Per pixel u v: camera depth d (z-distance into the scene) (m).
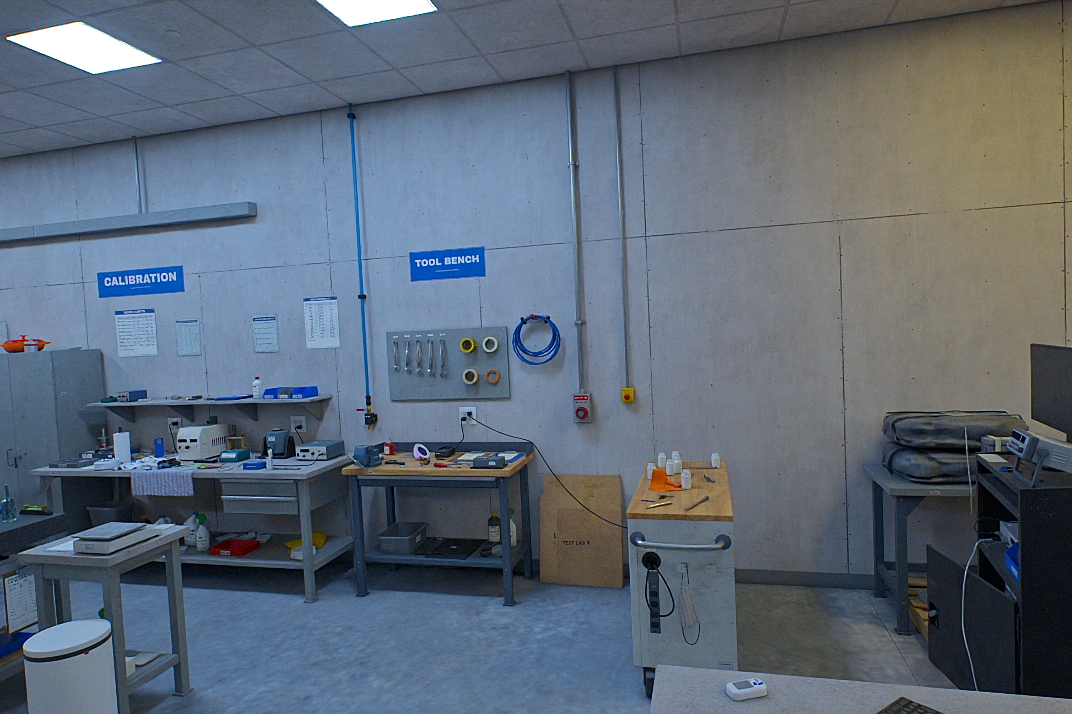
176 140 5.400
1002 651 2.454
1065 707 1.480
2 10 3.361
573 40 4.029
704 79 4.324
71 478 5.404
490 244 4.765
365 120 4.959
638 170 4.466
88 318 5.740
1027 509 2.321
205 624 4.202
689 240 4.408
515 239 4.715
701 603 3.041
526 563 4.725
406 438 5.026
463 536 4.952
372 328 5.045
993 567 2.942
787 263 4.260
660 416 4.525
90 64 4.132
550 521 4.677
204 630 4.114
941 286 4.041
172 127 5.279
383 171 4.946
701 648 3.053
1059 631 2.307
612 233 4.536
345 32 3.783
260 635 4.006
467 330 4.826
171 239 5.470
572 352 4.657
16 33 3.605
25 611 3.368
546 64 4.380
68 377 5.408
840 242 4.172
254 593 4.683
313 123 5.072
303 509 4.443
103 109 4.812
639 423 4.565
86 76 4.218
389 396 5.042
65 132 5.277
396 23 3.705
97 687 2.734
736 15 3.807
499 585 4.613
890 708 1.479
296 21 3.626
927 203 4.034
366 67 4.288
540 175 4.641
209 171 5.337
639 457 4.578
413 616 4.172
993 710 1.482
